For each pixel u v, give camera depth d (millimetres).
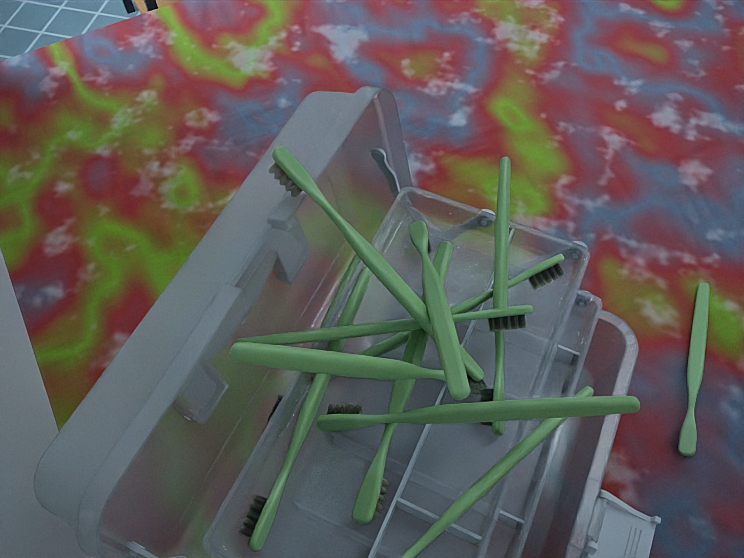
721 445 560
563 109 771
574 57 818
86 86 805
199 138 757
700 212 689
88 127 768
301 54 829
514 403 347
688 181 711
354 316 421
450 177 720
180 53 834
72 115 779
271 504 367
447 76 804
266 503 367
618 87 789
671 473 548
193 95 794
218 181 722
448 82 799
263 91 796
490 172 723
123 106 786
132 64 824
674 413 575
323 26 857
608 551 470
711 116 761
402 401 387
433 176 721
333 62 821
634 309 630
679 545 519
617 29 844
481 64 814
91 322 632
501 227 422
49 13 2287
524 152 737
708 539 521
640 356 604
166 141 755
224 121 770
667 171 719
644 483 544
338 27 856
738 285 642
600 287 644
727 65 805
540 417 345
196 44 842
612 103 775
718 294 637
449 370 334
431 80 801
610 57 817
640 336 615
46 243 682
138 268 664
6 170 735
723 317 624
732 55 814
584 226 682
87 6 2304
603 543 473
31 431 507
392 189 505
